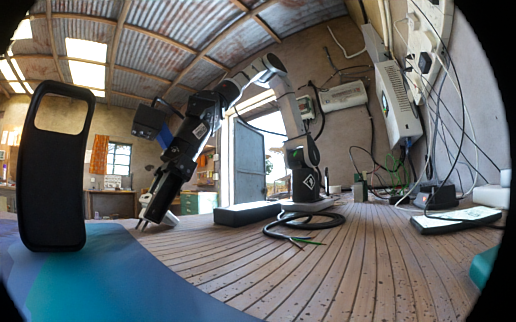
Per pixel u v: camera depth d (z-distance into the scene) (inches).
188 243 6.37
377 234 5.27
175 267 4.05
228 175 87.17
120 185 113.30
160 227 8.65
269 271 4.03
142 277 3.02
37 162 2.11
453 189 4.10
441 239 2.25
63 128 73.72
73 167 3.51
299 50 53.76
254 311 2.33
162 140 8.87
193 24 49.89
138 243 5.38
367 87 35.39
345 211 12.11
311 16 43.02
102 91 82.86
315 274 3.51
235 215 9.42
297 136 15.86
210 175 87.71
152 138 9.26
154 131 8.14
